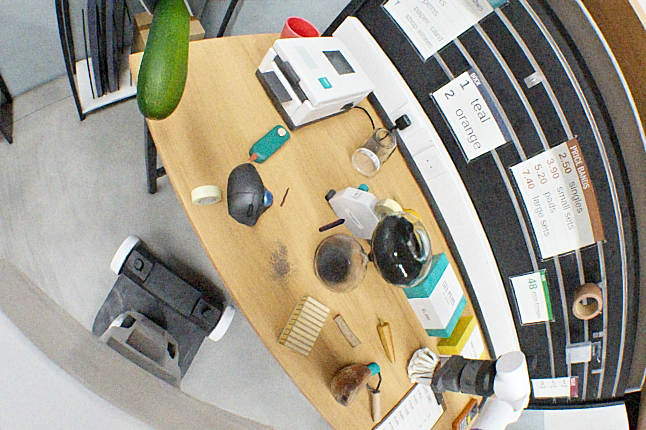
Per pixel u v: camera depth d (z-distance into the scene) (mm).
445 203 759
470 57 549
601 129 356
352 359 543
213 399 1041
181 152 490
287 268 537
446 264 702
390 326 590
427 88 680
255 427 103
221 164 529
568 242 507
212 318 1016
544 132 482
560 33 345
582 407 472
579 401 498
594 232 436
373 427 504
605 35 253
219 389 1079
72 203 961
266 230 539
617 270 387
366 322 594
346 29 741
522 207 597
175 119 500
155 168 990
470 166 681
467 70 572
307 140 667
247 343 1246
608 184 378
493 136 595
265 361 1257
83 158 1042
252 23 1124
